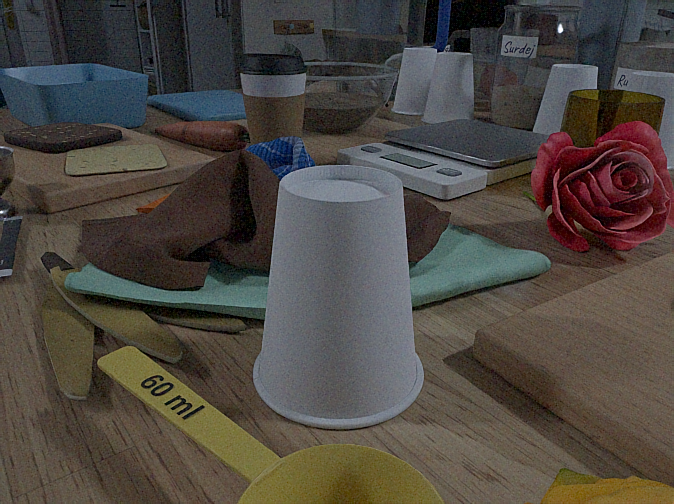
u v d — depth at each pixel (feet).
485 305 1.037
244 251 1.081
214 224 1.113
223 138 1.965
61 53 19.033
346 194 0.742
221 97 2.929
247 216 1.204
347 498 0.588
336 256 0.670
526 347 0.809
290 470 0.563
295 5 9.969
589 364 0.773
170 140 2.190
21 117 2.392
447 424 0.744
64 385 0.774
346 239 0.664
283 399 0.758
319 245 0.670
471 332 0.951
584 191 1.206
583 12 2.548
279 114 1.735
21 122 2.460
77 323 0.936
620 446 0.677
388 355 0.733
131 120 2.339
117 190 1.540
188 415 0.612
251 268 1.067
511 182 1.744
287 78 1.693
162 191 1.616
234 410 0.764
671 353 0.800
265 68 1.672
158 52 14.585
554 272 1.167
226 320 0.943
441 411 0.767
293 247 0.690
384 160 1.764
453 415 0.760
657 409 0.689
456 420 0.751
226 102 2.791
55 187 1.450
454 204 1.548
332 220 0.658
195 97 2.917
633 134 1.269
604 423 0.689
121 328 0.895
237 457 0.559
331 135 2.310
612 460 0.690
